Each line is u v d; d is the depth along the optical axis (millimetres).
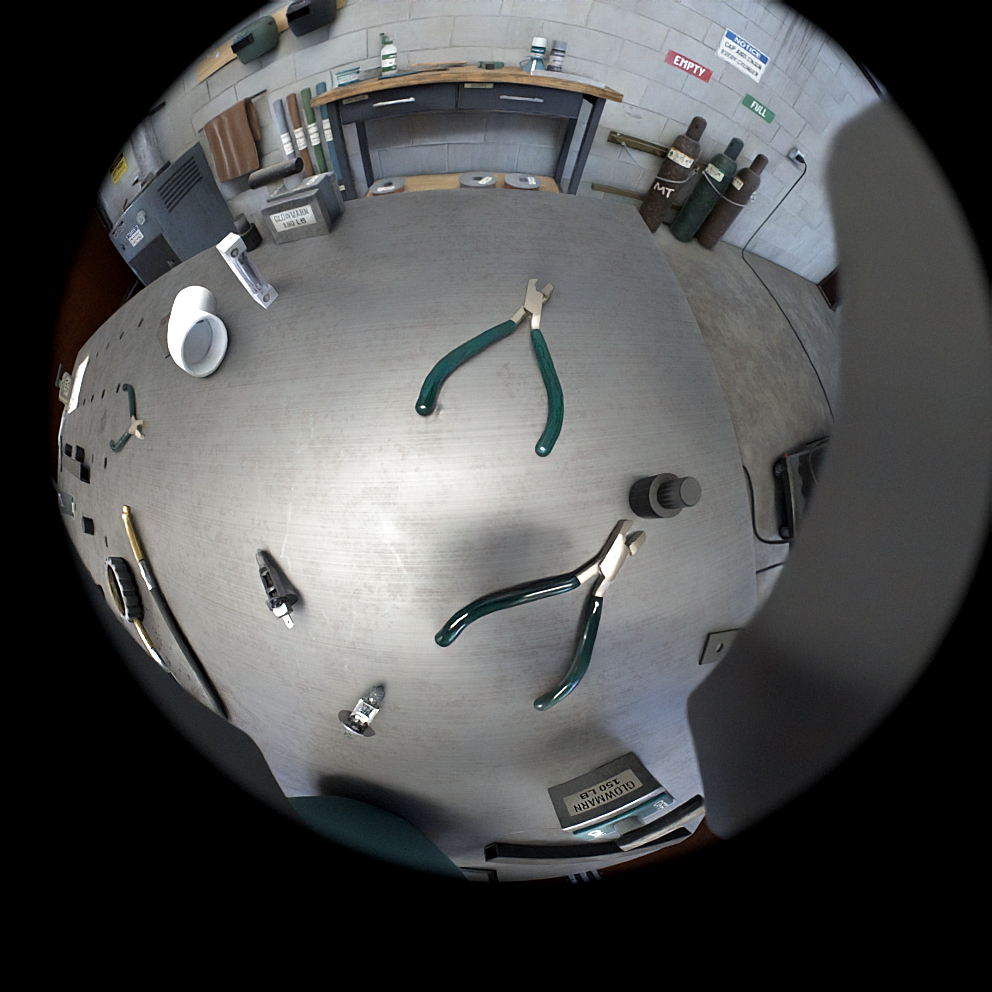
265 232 203
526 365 184
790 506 955
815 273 2077
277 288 179
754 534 1041
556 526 152
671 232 1741
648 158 1289
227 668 67
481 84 642
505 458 161
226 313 163
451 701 104
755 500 1103
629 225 265
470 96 690
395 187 1124
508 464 160
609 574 138
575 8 379
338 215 218
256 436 139
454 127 1059
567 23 479
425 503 146
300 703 78
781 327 1635
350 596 120
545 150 1268
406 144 1095
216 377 144
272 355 159
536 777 81
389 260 201
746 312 1581
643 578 146
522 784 77
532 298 193
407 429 159
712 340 1402
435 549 138
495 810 58
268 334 164
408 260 203
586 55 668
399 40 465
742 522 167
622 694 116
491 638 124
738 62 442
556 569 143
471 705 105
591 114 803
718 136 1019
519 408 173
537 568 142
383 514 140
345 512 136
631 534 155
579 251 233
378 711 92
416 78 538
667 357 205
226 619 87
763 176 1204
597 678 120
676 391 195
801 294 1982
